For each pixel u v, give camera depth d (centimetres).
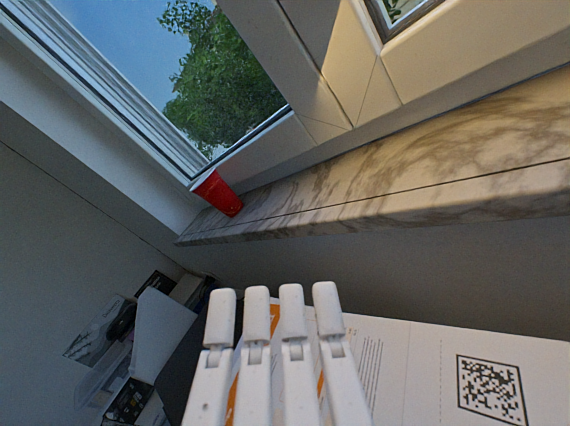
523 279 26.0
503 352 16.3
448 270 30.6
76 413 111.7
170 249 111.4
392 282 39.6
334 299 13.1
